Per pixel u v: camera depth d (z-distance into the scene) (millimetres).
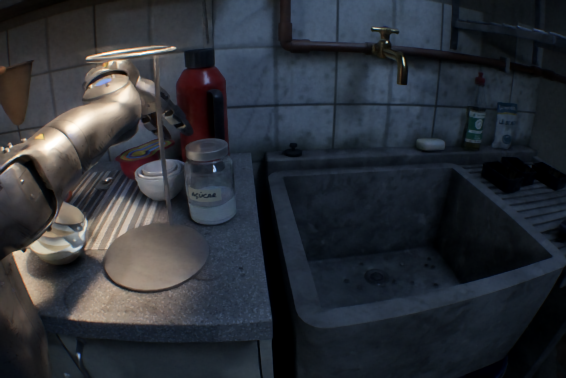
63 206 472
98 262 470
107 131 318
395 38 815
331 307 786
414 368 524
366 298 810
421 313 439
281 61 806
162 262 472
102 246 504
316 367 470
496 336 539
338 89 856
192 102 677
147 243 510
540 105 941
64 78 724
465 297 451
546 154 938
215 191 551
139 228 545
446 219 926
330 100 866
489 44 849
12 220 207
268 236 1013
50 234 461
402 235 959
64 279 424
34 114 743
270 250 1036
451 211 901
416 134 942
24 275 414
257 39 774
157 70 452
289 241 595
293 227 634
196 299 420
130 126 367
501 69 875
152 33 725
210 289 439
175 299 417
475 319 483
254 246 531
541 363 825
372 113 896
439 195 926
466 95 911
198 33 746
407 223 945
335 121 892
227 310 406
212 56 679
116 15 687
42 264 446
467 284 476
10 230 206
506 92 924
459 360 552
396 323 439
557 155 884
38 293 386
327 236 919
